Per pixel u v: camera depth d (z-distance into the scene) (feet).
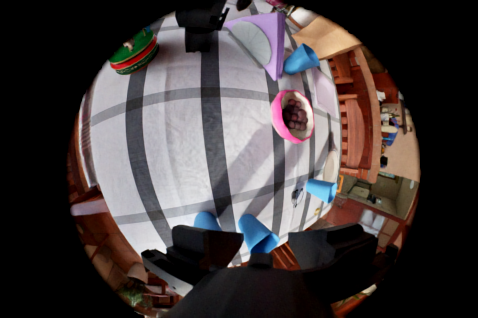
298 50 0.457
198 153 0.644
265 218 0.997
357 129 1.225
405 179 3.928
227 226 0.845
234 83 0.616
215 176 0.720
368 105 1.693
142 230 0.556
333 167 1.381
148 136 0.489
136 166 0.489
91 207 0.517
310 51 0.468
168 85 0.454
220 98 0.612
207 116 0.612
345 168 1.534
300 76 0.819
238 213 0.858
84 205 0.438
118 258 1.990
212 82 0.560
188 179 0.651
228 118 0.667
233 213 0.839
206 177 0.697
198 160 0.654
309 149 1.052
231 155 0.733
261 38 0.395
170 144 0.561
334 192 0.938
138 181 0.510
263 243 0.725
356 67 1.349
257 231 0.644
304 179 1.115
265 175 0.879
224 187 0.762
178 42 0.346
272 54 0.491
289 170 0.982
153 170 0.545
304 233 0.226
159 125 0.505
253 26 0.319
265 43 0.421
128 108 0.376
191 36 0.278
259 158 0.824
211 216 0.679
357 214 5.382
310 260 0.170
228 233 0.280
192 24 0.174
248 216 0.830
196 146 0.630
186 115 0.559
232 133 0.701
